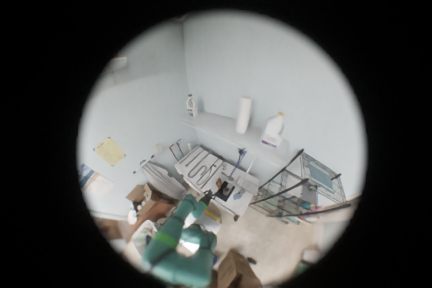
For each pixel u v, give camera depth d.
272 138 0.463
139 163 0.703
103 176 0.319
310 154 0.503
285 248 0.708
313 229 0.781
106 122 0.271
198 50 0.418
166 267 0.081
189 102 0.727
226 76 0.532
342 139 0.238
